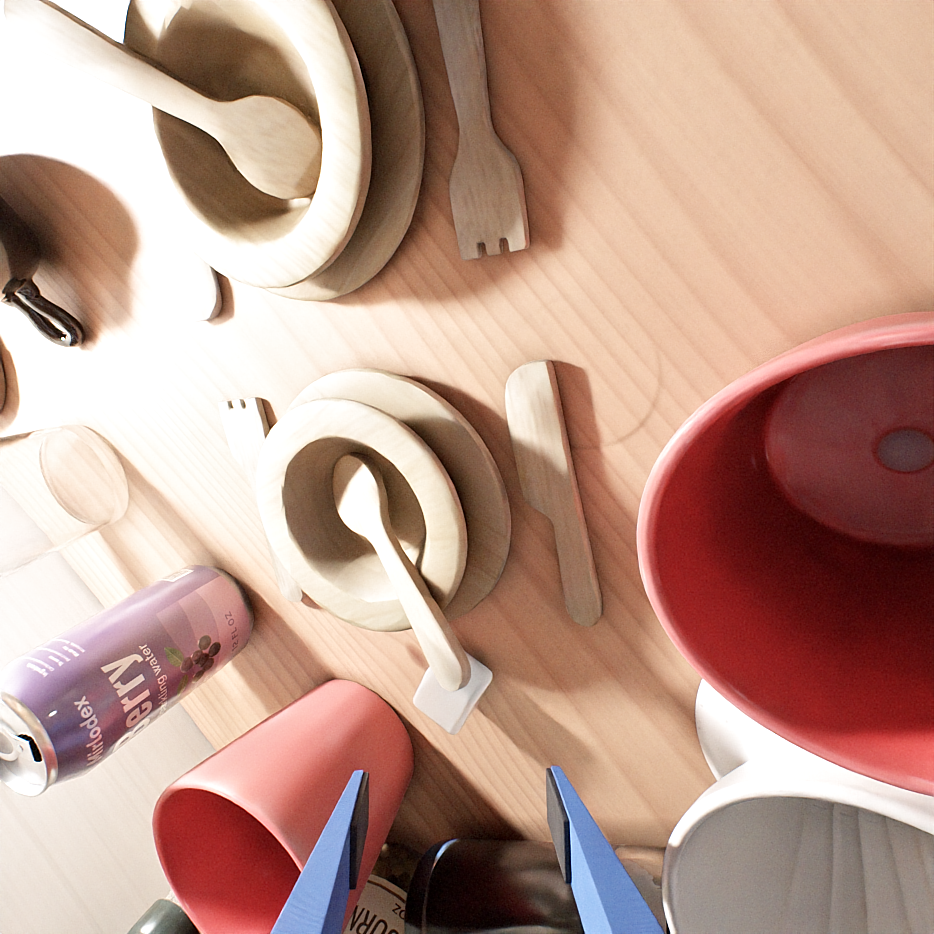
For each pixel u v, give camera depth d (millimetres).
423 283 286
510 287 268
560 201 248
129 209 352
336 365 323
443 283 281
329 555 330
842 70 202
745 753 280
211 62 277
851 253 213
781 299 225
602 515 282
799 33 204
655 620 287
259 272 281
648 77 223
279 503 322
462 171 255
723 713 281
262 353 343
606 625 299
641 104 226
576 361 265
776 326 229
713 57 214
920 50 194
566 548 287
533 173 249
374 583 320
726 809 255
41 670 329
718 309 235
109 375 406
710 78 216
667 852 218
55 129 357
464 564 283
